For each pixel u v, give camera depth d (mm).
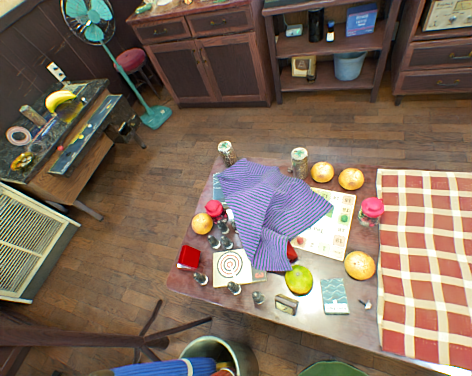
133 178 2015
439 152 1458
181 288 835
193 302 1358
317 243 795
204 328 1272
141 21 1672
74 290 1592
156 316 1247
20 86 1699
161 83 2695
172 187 1852
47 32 1814
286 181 953
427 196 781
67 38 1944
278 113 1987
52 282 1670
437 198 770
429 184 799
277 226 835
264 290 764
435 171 826
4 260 1558
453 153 1432
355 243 769
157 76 2626
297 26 1730
